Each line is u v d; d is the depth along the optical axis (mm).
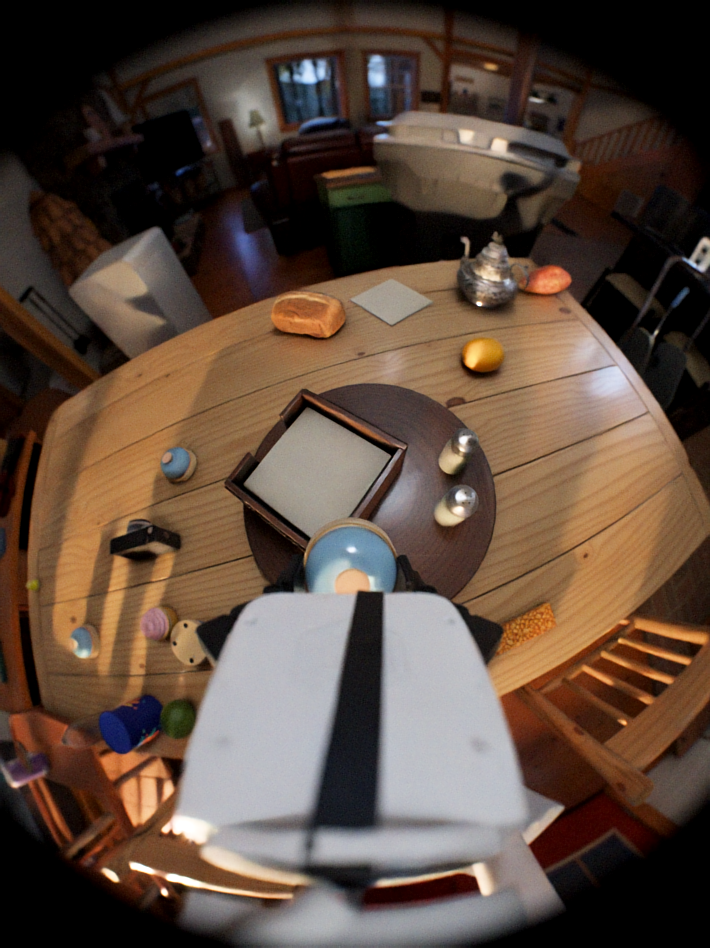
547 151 408
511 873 111
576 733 281
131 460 521
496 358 465
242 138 2597
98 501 494
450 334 563
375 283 650
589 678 835
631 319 1052
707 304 562
